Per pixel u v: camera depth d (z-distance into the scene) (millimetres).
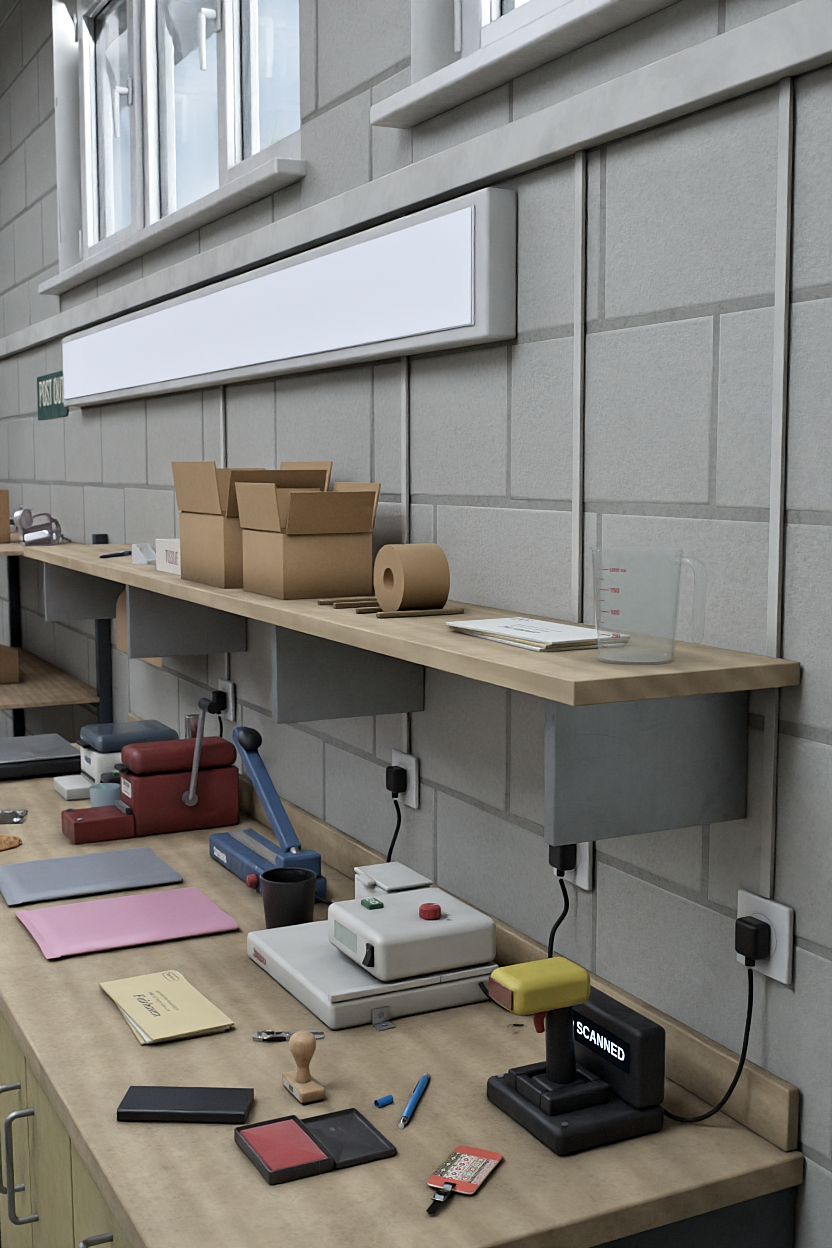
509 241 1922
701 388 1596
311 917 2227
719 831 1609
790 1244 1520
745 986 1584
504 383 1985
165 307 3203
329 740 2619
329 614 1948
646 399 1689
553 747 1440
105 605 3626
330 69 2452
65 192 4294
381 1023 1856
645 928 1750
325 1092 1656
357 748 2507
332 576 2192
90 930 2189
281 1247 1326
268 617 2065
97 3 4051
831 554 1428
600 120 1689
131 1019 1855
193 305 3010
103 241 4076
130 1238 1385
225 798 2870
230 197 2770
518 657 1509
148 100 3705
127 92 3737
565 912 1878
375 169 2314
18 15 4650
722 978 1619
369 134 2329
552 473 1884
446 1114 1599
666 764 1505
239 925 2260
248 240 2765
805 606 1465
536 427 1914
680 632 1656
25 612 5047
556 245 1847
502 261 1921
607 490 1773
